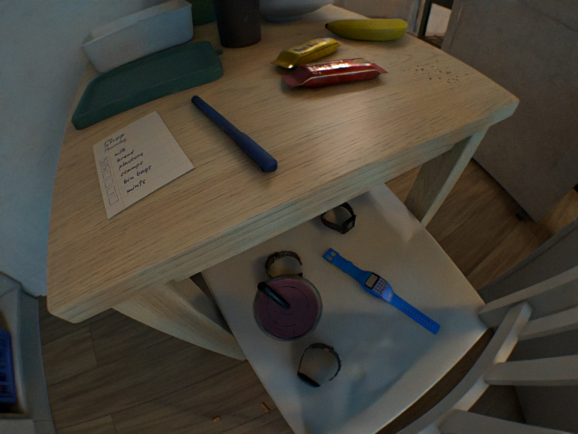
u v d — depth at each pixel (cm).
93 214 18.0
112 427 60.8
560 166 75.1
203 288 90.5
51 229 17.4
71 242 16.6
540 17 54.8
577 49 48.2
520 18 62.2
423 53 33.7
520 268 61.0
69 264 15.5
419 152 22.1
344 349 37.2
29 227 65.0
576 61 50.8
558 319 19.5
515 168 98.6
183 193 18.6
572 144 66.7
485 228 98.3
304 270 45.1
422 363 34.6
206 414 66.1
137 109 26.4
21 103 41.3
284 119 23.0
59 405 62.2
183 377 72.8
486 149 111.1
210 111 22.9
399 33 34.7
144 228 17.0
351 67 25.2
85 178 20.5
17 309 67.5
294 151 20.5
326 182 18.6
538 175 87.5
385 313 39.9
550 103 69.0
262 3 35.2
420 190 47.8
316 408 32.3
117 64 35.2
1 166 47.0
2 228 58.0
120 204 18.2
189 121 23.8
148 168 20.2
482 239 95.3
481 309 38.2
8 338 58.5
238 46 34.2
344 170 19.2
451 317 38.2
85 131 25.2
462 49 95.9
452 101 25.2
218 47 35.6
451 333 36.7
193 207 17.8
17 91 38.8
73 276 15.0
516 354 61.2
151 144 22.0
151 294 21.6
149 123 24.1
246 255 47.1
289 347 37.9
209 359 76.4
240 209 17.5
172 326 29.3
